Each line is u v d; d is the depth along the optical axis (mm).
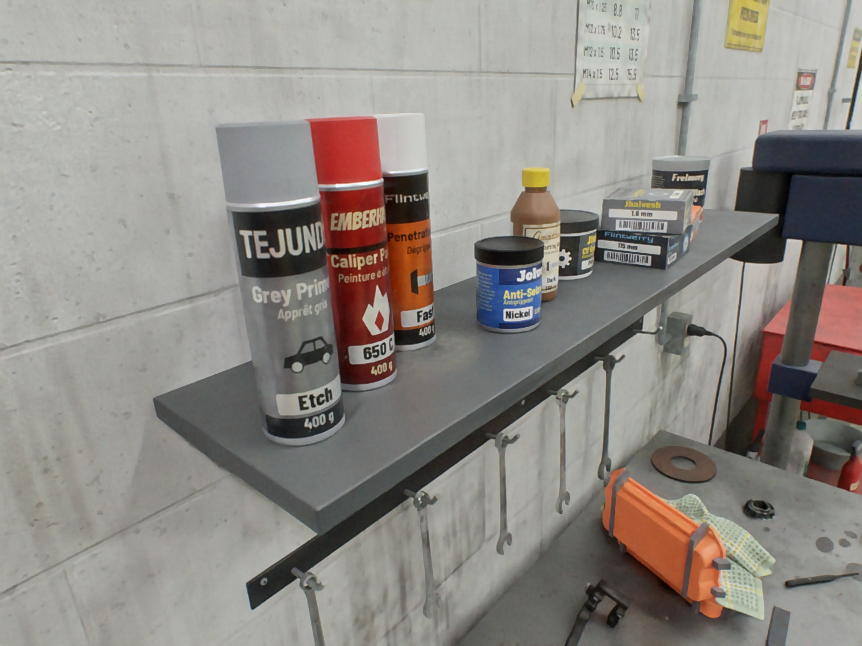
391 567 852
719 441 2367
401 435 444
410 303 580
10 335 432
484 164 818
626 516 1064
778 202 1568
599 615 1013
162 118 480
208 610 621
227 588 634
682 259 890
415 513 869
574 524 1233
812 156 1451
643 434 1607
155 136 479
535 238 645
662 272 828
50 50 414
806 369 1657
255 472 412
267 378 419
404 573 881
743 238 1013
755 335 2464
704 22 1315
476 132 790
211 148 517
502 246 621
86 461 492
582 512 1268
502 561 1120
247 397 515
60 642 508
